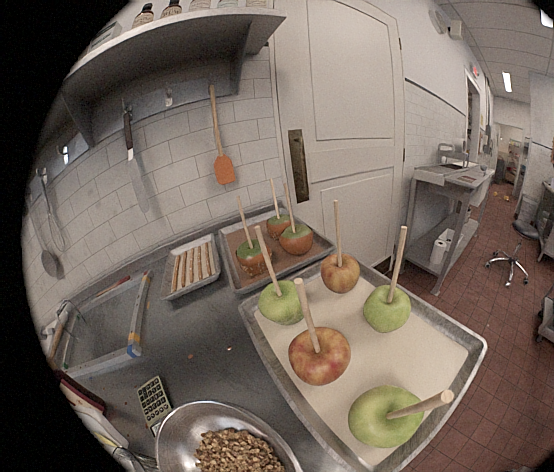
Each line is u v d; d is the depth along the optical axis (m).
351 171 0.844
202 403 0.106
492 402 0.458
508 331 0.810
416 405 0.063
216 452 0.074
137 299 0.262
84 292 0.208
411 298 0.273
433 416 0.120
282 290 0.257
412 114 0.949
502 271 1.334
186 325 0.250
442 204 1.854
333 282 0.282
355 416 0.108
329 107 0.632
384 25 0.528
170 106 0.300
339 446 0.107
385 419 0.104
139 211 0.361
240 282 0.351
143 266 0.400
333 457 0.089
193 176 0.450
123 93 0.163
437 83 0.989
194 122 0.379
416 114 0.973
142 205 0.333
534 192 1.807
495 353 0.720
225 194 0.543
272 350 0.225
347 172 0.832
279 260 0.412
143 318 0.240
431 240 1.588
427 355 0.198
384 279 0.315
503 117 2.825
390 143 0.941
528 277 1.163
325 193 0.807
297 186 0.703
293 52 0.432
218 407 0.112
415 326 0.243
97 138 0.159
